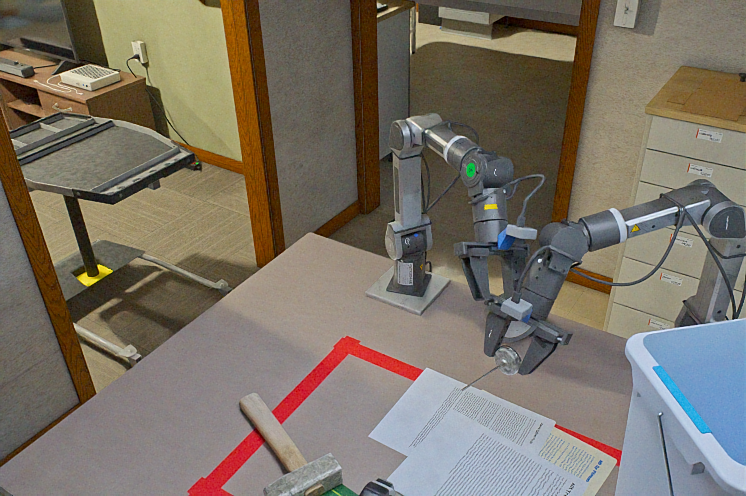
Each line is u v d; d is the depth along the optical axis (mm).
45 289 2162
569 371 1406
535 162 4093
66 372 2342
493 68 5490
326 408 1335
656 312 2426
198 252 3361
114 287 3135
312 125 3086
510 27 6426
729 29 2278
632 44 2473
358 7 3046
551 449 1240
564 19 3748
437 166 4077
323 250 1798
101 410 1344
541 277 1100
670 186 2185
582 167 2808
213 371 1428
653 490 1002
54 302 2204
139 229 3553
